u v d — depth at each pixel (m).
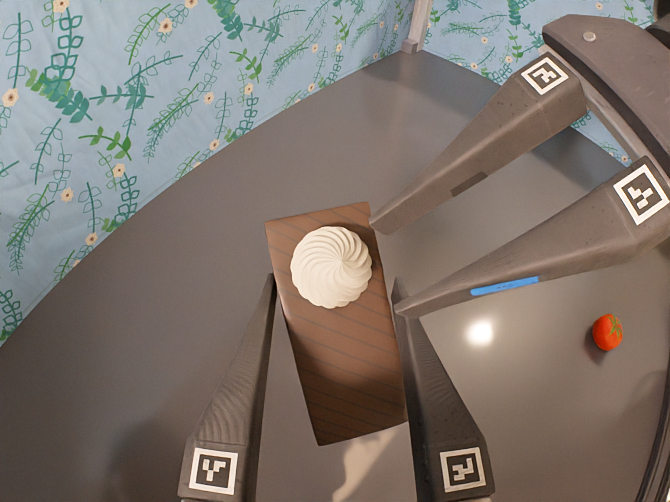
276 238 0.162
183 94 0.446
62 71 0.265
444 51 0.890
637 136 0.082
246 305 0.426
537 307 0.448
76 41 0.256
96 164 0.385
